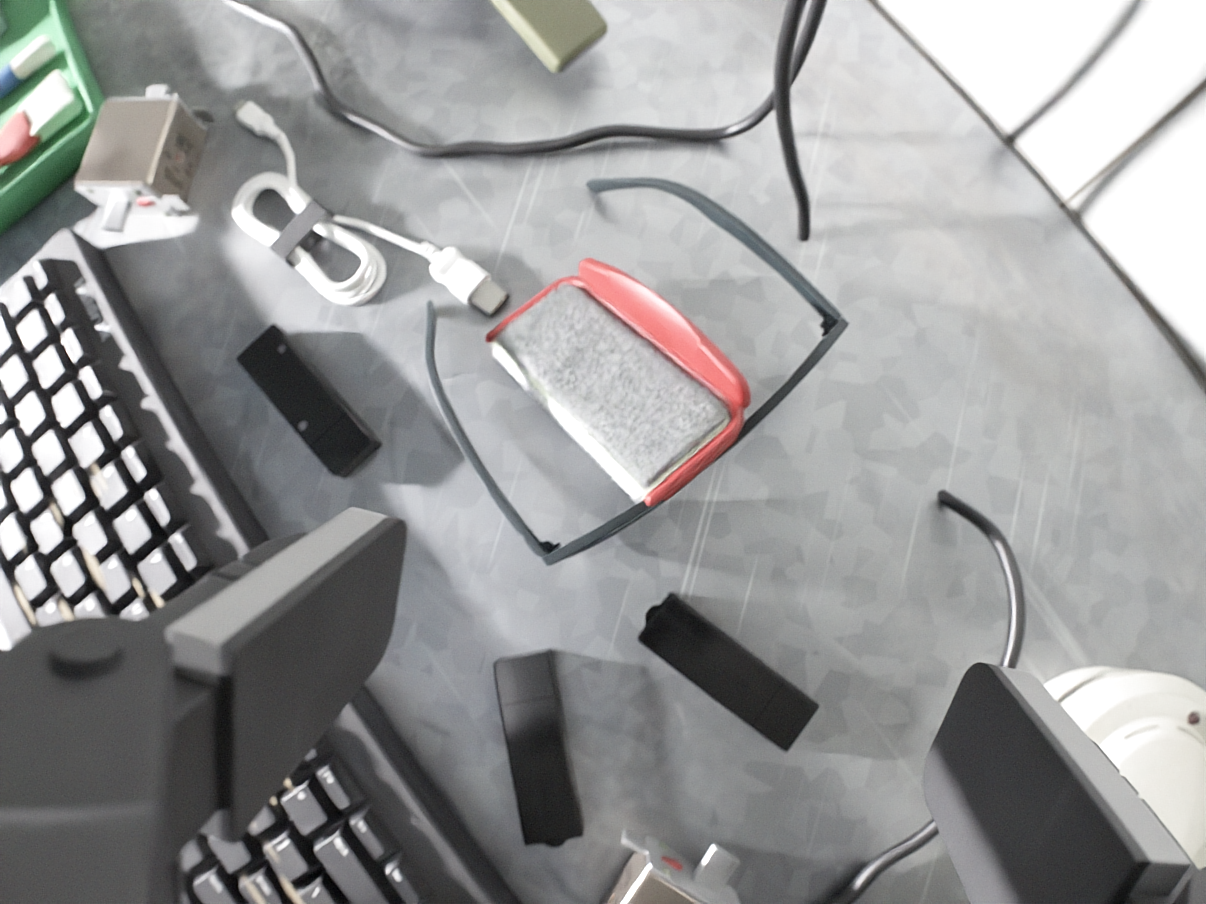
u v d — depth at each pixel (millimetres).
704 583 276
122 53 326
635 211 301
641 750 267
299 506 285
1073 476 277
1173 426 279
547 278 297
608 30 316
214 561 262
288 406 280
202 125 311
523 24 285
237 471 288
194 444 273
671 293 294
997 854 67
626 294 259
